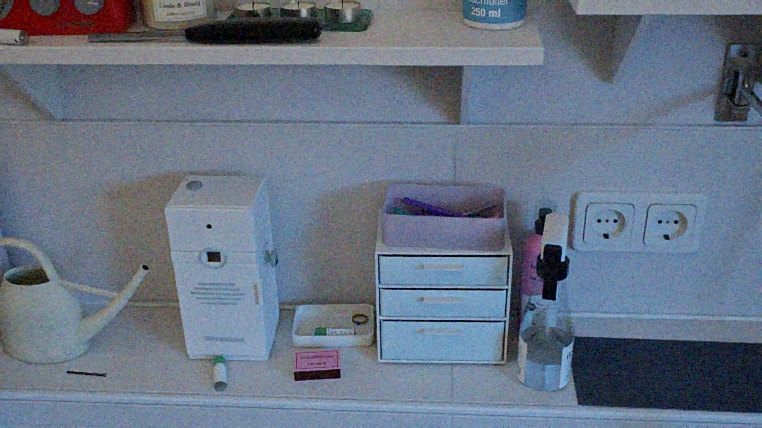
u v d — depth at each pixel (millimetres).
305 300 1084
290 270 1065
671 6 745
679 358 978
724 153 949
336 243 1041
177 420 950
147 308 1096
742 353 984
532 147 963
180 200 915
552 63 925
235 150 991
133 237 1058
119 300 962
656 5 746
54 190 1034
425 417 922
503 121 961
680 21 894
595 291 1047
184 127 982
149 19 851
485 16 825
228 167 1002
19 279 1014
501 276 917
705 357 977
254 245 914
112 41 826
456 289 983
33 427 971
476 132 959
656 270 1027
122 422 957
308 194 1012
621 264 1026
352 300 1079
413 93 953
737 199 975
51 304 966
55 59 818
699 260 1016
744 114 931
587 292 1048
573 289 1048
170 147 996
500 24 826
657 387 933
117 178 1020
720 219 988
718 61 911
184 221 905
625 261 1024
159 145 995
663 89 930
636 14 751
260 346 976
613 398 918
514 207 1000
